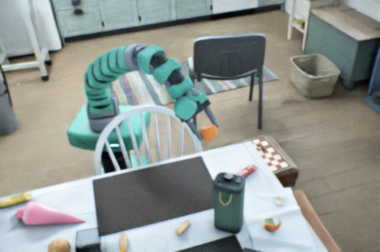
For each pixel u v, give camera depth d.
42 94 3.620
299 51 4.056
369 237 2.141
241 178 1.199
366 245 2.100
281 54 4.023
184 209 1.379
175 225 1.326
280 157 2.139
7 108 3.052
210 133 1.293
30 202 1.365
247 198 1.407
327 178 2.528
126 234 1.282
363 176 2.524
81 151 2.897
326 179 2.521
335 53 3.460
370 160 2.644
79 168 2.742
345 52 3.320
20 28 4.098
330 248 1.420
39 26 3.837
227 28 4.667
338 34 3.362
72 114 3.314
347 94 3.333
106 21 4.467
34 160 2.841
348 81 3.353
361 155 2.690
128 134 1.879
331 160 2.666
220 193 1.187
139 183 1.498
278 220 1.318
